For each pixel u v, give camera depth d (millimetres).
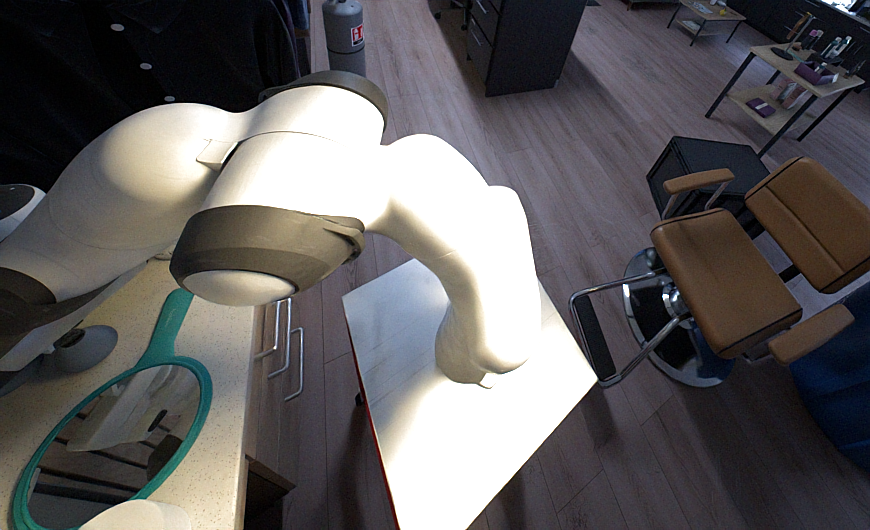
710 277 1352
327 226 264
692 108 3199
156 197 261
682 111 3110
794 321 1324
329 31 1915
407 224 315
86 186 253
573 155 2304
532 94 2706
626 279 1430
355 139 320
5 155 625
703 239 1493
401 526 505
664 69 3672
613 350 1464
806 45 3000
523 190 1976
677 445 1276
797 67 2525
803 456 1354
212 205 246
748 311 1278
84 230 267
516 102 2576
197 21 646
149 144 261
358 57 2080
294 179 266
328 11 1848
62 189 262
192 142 278
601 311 1574
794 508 1228
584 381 701
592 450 1204
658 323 1564
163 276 671
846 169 3094
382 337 669
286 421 887
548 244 1759
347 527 949
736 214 1997
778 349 1002
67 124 657
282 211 248
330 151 295
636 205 2115
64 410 520
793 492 1261
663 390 1400
